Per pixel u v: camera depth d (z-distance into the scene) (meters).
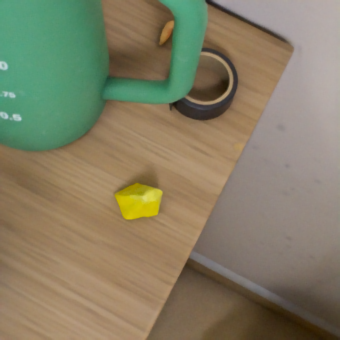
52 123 0.398
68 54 0.343
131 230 0.426
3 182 0.429
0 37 0.309
